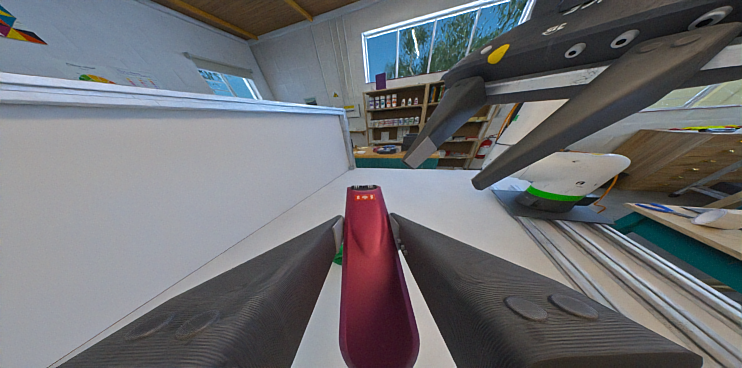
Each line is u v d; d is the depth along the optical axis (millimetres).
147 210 330
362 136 2958
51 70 1188
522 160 75
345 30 1925
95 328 296
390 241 86
